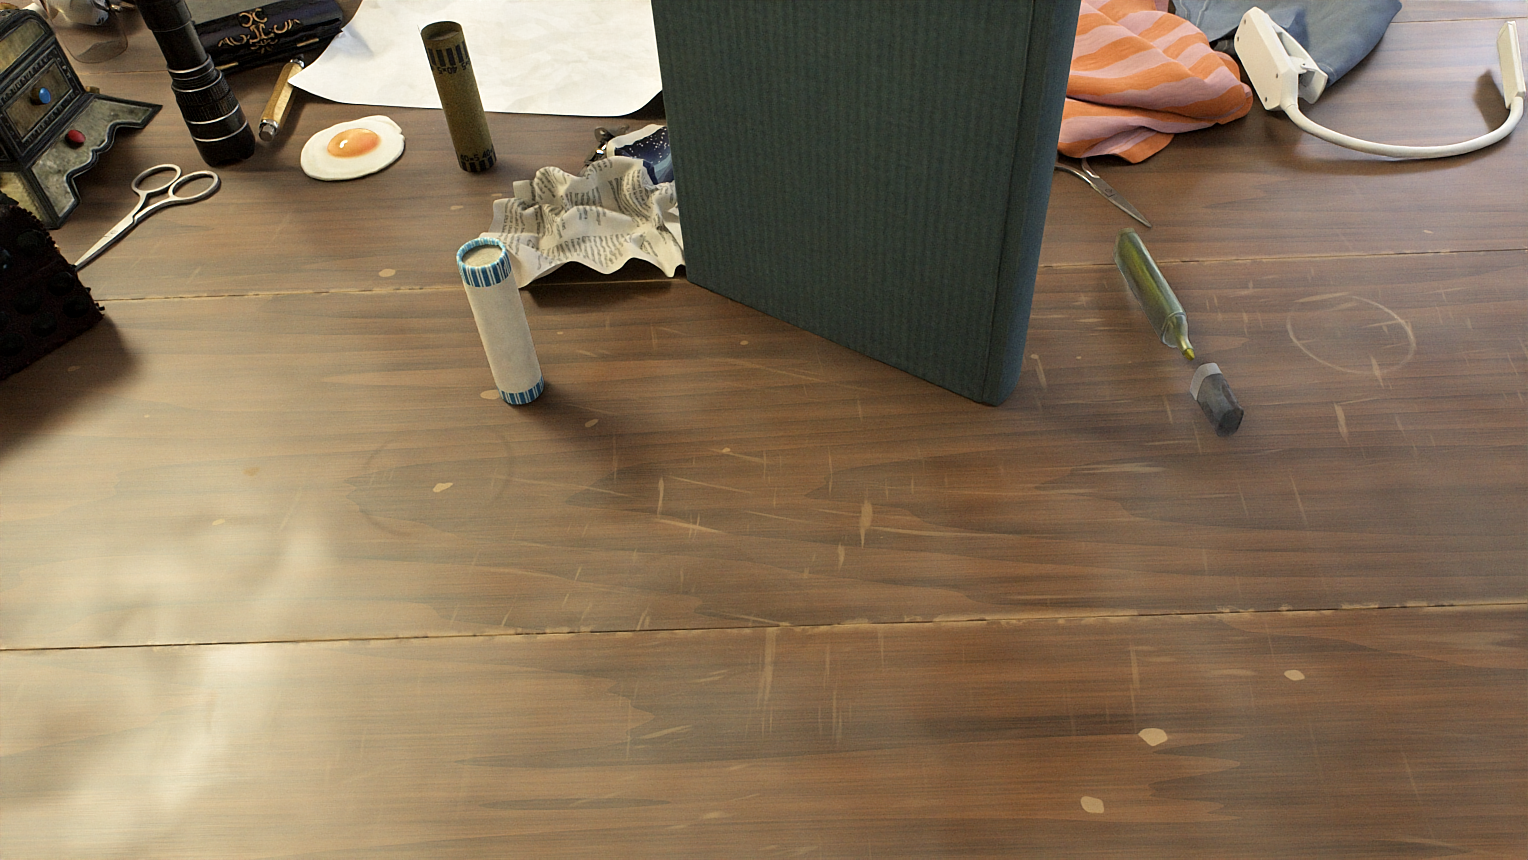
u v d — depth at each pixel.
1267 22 0.686
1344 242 0.593
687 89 0.497
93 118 0.692
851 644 0.432
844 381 0.533
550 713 0.416
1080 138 0.643
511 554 0.468
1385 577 0.444
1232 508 0.471
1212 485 0.480
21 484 0.505
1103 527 0.467
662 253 0.600
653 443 0.509
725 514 0.479
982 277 0.468
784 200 0.507
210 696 0.426
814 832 0.381
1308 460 0.488
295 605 0.454
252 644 0.441
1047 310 0.563
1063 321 0.557
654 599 0.450
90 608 0.456
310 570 0.466
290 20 0.751
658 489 0.490
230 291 0.597
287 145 0.696
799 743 0.404
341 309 0.583
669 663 0.429
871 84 0.436
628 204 0.624
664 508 0.482
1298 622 0.432
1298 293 0.565
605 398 0.530
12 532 0.486
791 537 0.469
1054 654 0.426
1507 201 0.612
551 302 0.581
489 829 0.385
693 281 0.586
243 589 0.460
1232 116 0.673
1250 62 0.696
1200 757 0.395
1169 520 0.468
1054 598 0.443
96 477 0.507
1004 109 0.409
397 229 0.630
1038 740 0.401
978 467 0.492
